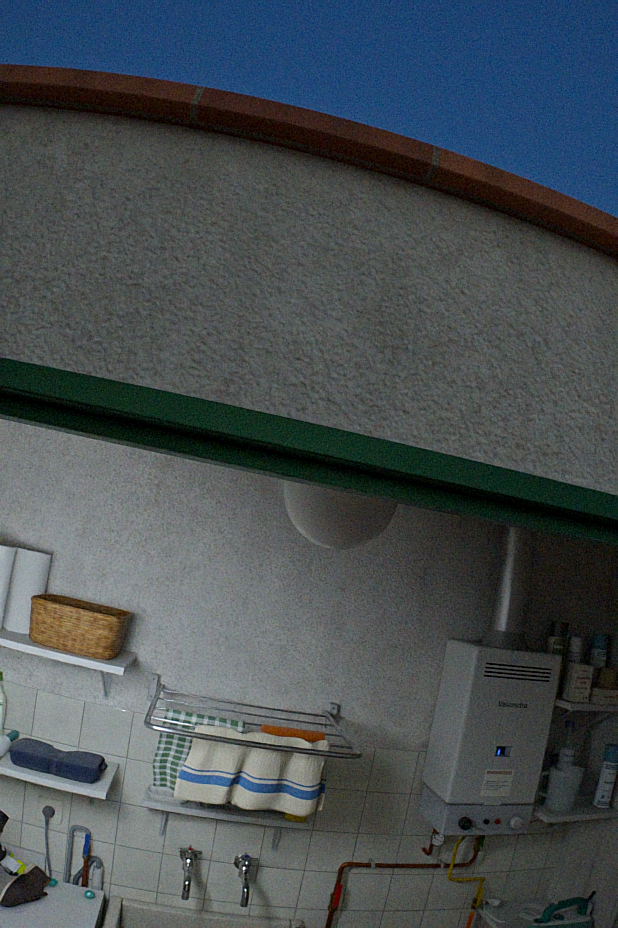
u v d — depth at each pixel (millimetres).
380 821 1637
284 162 606
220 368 552
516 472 590
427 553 1812
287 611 1701
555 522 630
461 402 594
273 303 573
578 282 655
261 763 1224
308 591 1723
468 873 1652
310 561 1740
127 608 1615
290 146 606
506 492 584
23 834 1425
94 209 555
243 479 1743
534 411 609
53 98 550
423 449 575
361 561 1769
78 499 1640
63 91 538
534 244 651
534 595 1859
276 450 567
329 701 1677
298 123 573
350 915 1560
